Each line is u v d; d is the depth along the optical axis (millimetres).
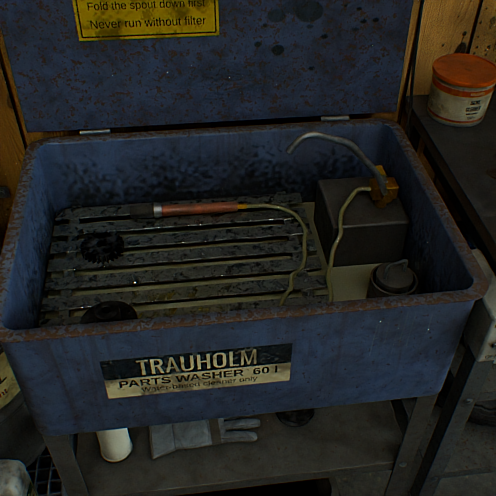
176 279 1199
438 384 1135
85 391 1009
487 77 1266
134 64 1207
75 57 1184
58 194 1339
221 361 1001
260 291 1178
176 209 1323
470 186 1169
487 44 1389
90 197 1356
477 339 1044
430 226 1142
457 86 1258
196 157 1322
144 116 1276
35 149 1237
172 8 1152
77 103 1240
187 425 1377
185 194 1385
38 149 1242
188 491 1318
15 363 943
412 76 1325
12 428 1420
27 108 1233
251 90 1272
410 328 1008
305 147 1341
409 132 1374
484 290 973
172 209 1322
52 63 1185
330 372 1063
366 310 943
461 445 1570
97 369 974
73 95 1229
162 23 1166
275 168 1369
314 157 1362
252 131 1299
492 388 1295
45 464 1679
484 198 1143
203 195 1393
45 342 915
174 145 1295
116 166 1311
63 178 1314
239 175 1368
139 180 1343
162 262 1234
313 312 934
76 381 988
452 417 1331
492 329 997
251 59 1232
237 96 1276
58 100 1231
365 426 1412
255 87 1269
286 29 1204
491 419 1558
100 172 1316
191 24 1174
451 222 1092
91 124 1271
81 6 1129
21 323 1016
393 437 1393
